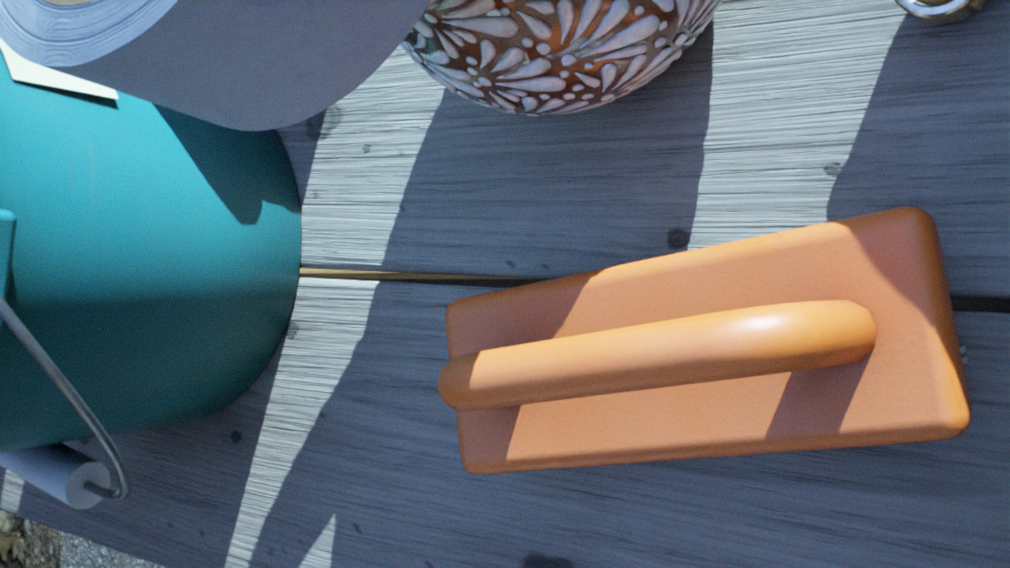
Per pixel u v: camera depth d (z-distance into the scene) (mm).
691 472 319
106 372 363
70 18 181
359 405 404
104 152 348
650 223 331
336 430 411
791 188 304
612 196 340
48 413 358
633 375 237
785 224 304
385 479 394
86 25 177
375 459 398
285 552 425
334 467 411
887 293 246
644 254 332
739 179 313
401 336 393
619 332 243
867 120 292
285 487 427
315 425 418
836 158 296
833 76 298
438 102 386
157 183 365
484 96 301
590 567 339
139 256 356
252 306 408
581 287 297
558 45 270
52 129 333
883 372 246
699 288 274
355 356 407
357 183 410
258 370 433
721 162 317
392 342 395
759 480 306
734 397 267
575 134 349
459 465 373
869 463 287
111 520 498
